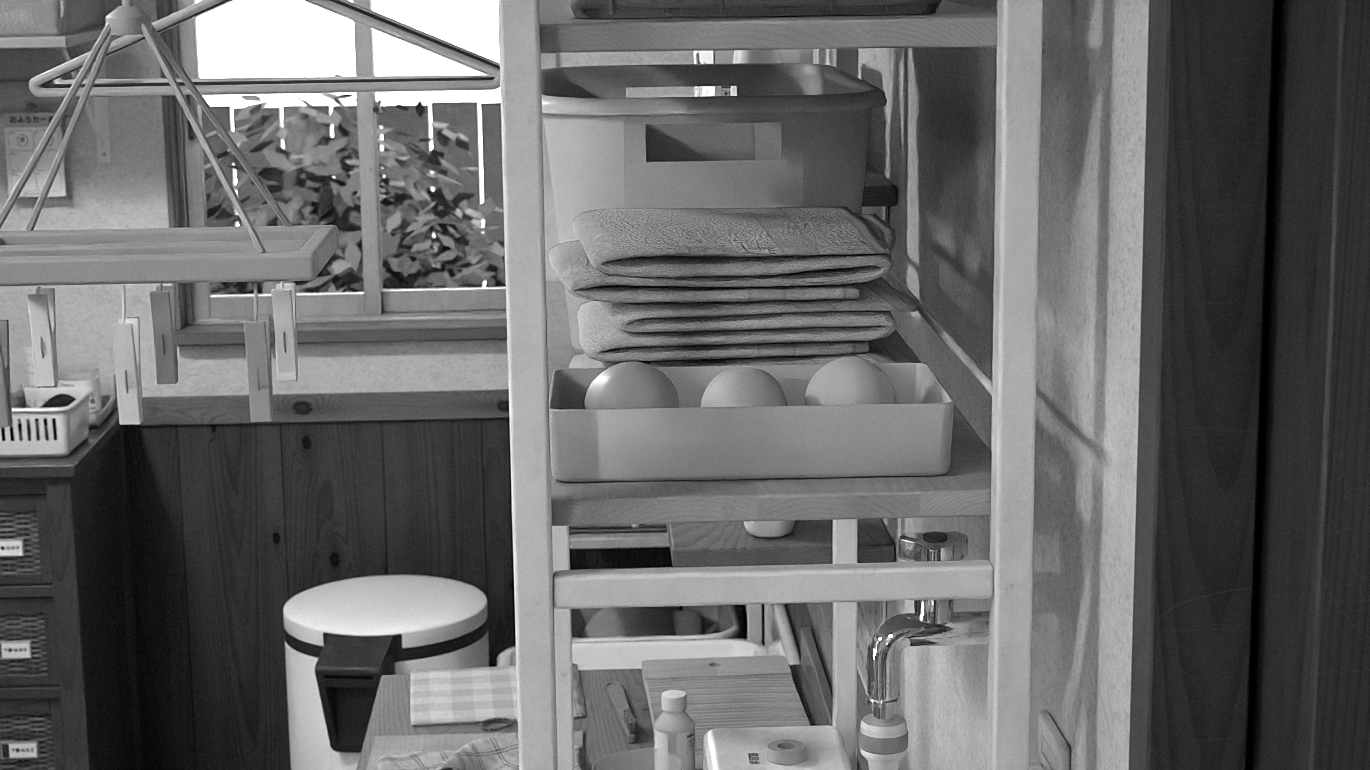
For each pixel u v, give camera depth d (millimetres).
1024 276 1275
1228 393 1124
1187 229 1107
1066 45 1389
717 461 1347
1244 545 1139
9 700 3754
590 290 1490
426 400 4138
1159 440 1127
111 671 4008
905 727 1596
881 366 1467
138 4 3998
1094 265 1325
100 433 3878
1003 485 1297
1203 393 1123
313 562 4197
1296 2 1077
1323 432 1052
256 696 4241
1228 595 1144
